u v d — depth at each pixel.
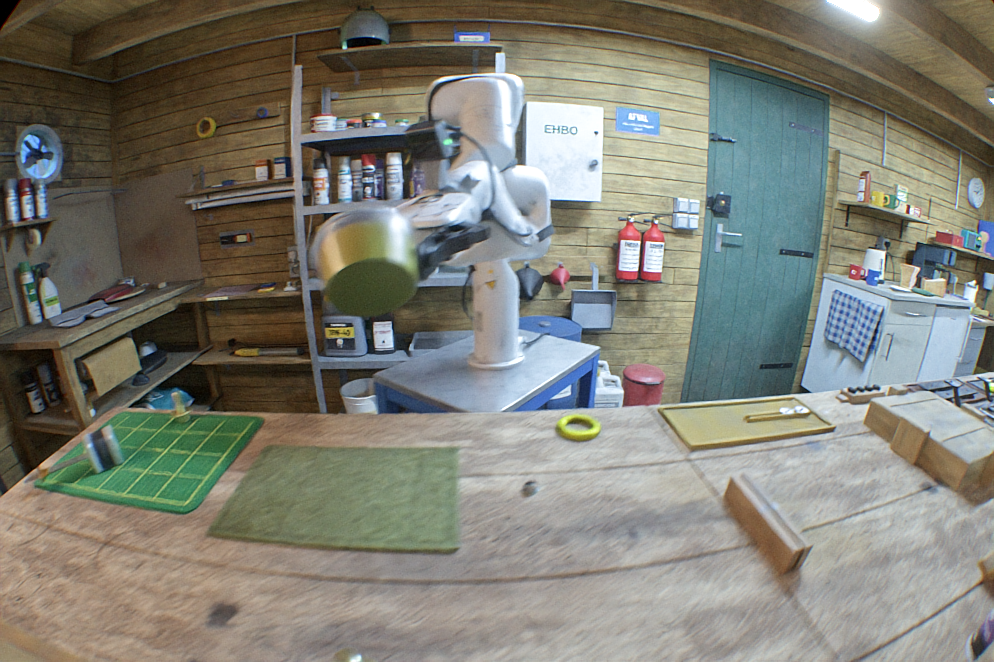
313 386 2.245
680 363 2.387
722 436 0.519
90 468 0.379
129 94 1.539
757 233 2.147
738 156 1.986
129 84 1.517
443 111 0.624
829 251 2.176
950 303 1.755
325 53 1.424
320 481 0.423
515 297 0.877
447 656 0.247
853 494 0.380
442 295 2.137
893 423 0.465
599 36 1.731
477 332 0.899
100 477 0.368
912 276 1.916
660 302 2.245
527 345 1.042
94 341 1.180
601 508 0.403
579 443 0.520
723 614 0.268
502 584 0.313
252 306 2.056
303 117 1.755
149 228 1.821
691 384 2.445
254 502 0.378
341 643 0.247
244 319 2.076
